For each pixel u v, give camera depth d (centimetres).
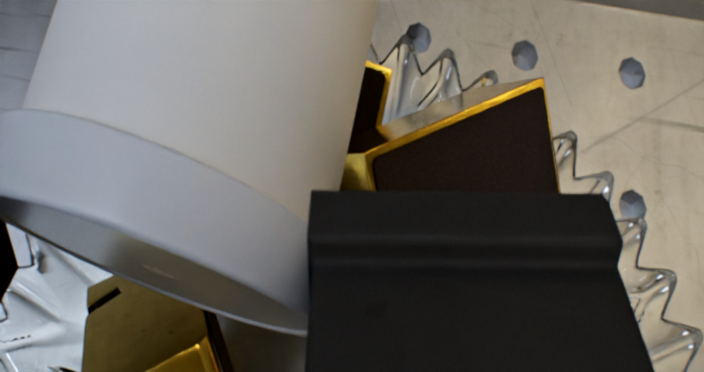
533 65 33.0
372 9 14.9
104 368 18.8
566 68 32.2
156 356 18.5
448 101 26.0
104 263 16.3
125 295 21.8
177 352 18.3
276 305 13.0
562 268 5.5
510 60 32.2
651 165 31.1
